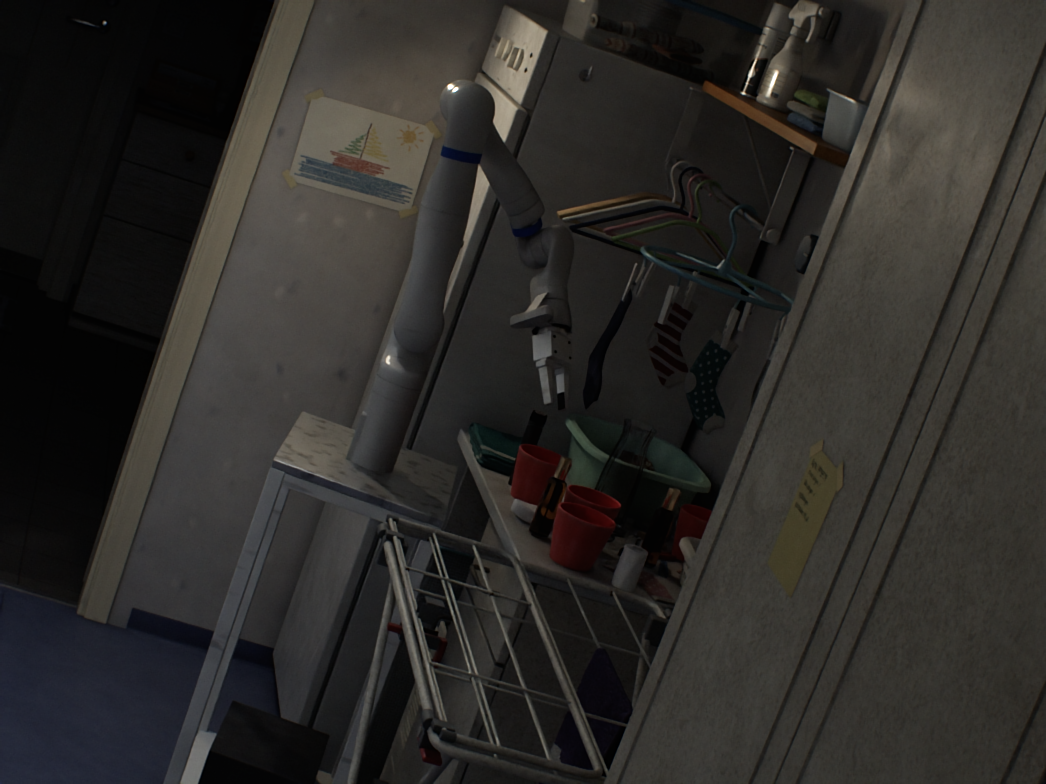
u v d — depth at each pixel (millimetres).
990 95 2278
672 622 2742
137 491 5262
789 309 3934
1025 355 2022
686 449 4823
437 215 4089
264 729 4415
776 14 4448
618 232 4645
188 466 5277
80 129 8219
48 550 5682
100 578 5304
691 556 3979
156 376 5208
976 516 2021
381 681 4114
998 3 2328
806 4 4349
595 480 4434
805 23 4350
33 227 8288
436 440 4704
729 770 2410
